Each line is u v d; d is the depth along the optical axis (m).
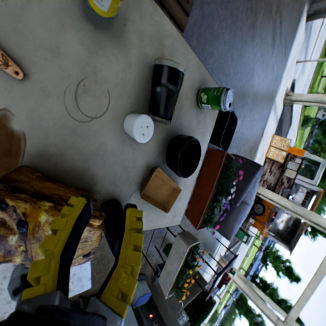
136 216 0.118
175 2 0.553
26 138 0.216
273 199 3.997
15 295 0.326
